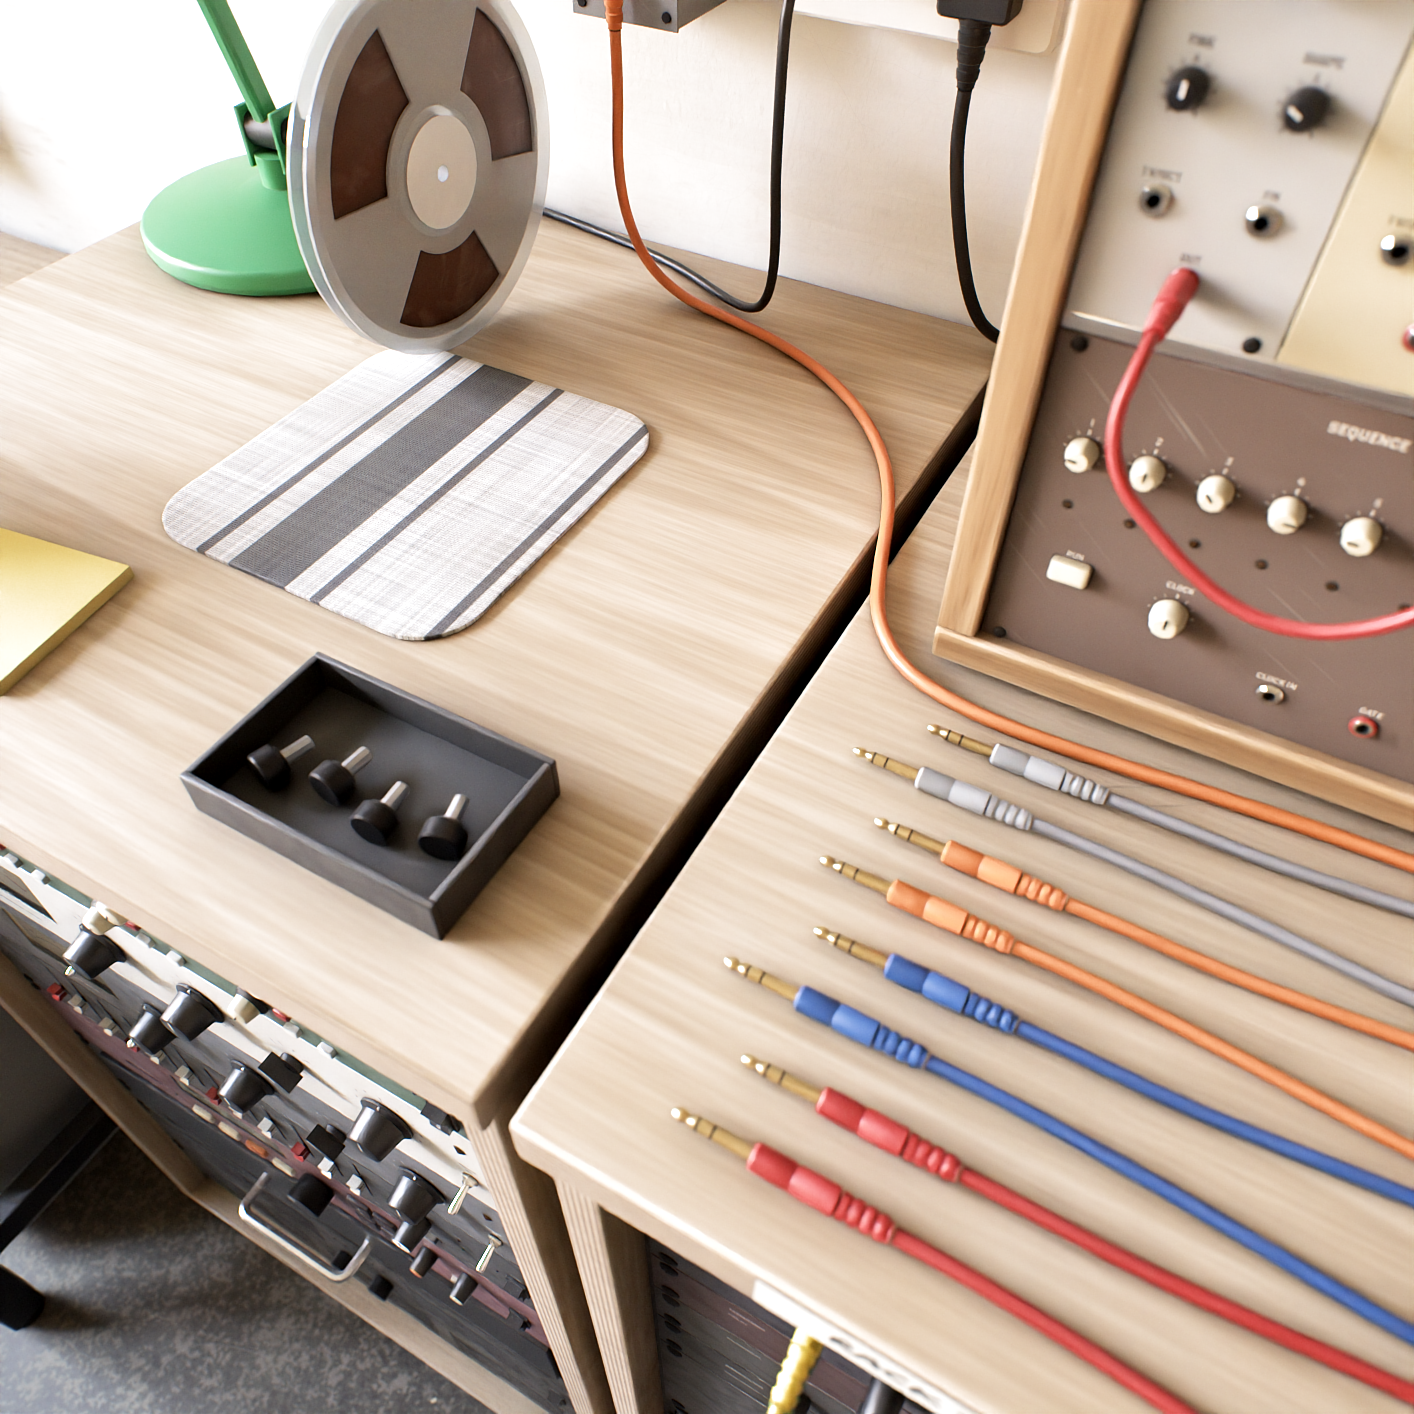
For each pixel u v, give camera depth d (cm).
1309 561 35.0
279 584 48.1
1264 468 33.8
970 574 41.2
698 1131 32.1
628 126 67.2
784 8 47.3
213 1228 117.5
